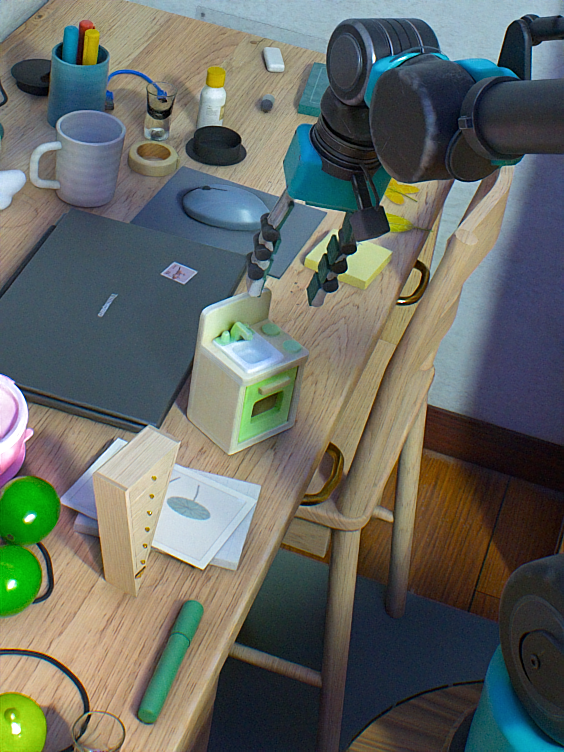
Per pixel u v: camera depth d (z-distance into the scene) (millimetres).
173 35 2396
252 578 1480
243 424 1612
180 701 1349
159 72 2291
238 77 2309
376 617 2478
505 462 2799
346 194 1470
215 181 2054
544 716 1192
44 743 1259
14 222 1923
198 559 1476
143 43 2361
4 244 1882
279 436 1653
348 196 1471
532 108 1197
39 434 1609
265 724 2278
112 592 1443
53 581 1441
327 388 1730
